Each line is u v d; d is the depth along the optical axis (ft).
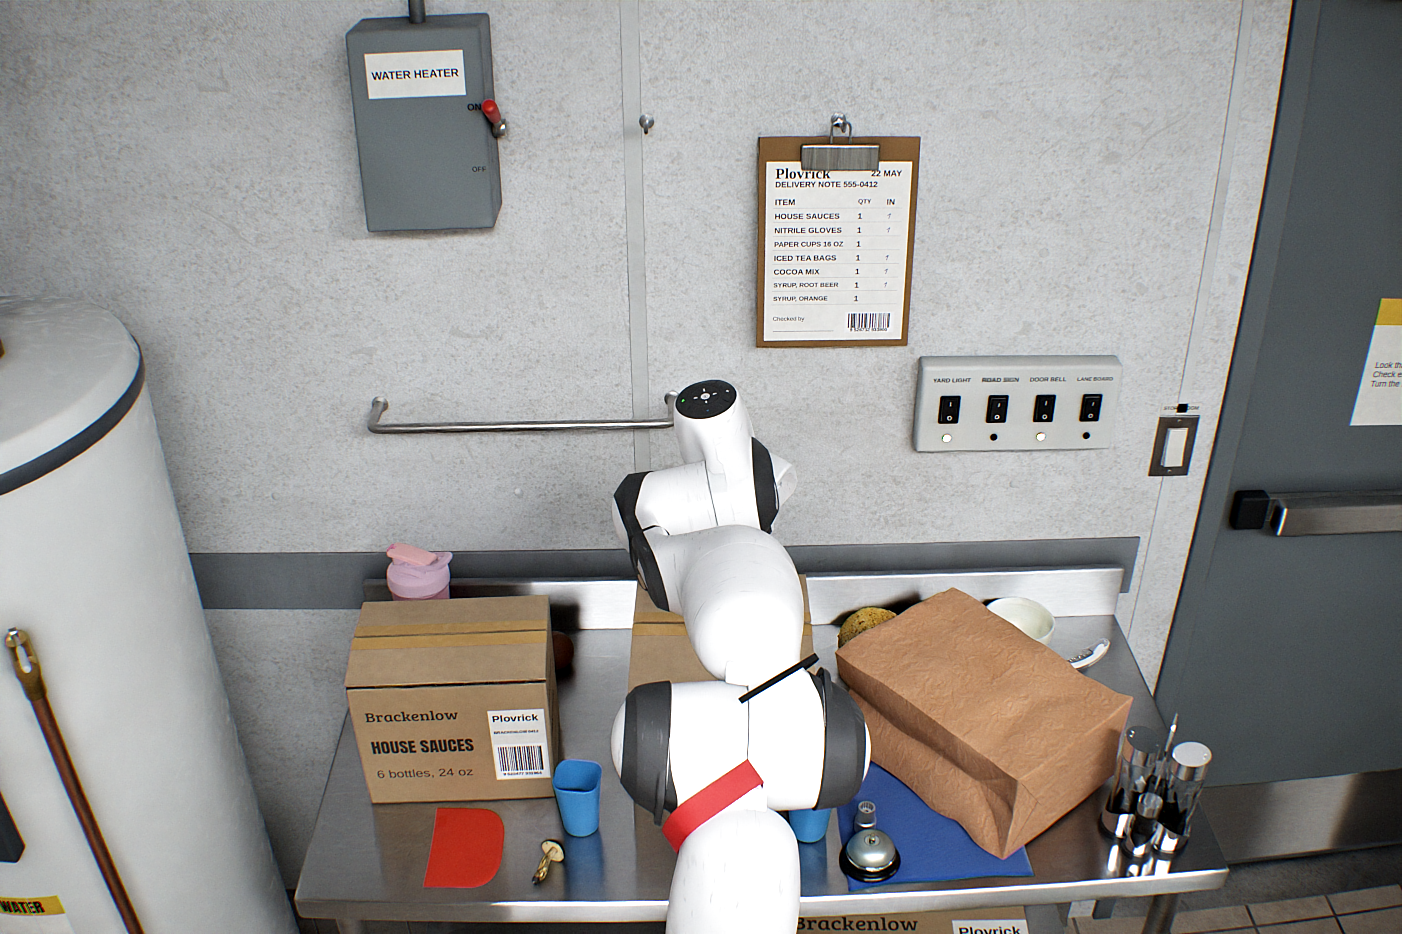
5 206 5.872
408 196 5.600
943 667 5.944
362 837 5.730
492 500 6.811
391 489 6.762
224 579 7.018
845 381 6.498
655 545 4.094
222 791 6.063
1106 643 6.868
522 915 5.441
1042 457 6.756
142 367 5.309
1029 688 5.831
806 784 3.387
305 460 6.658
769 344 6.240
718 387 4.643
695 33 5.589
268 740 7.674
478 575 7.034
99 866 5.212
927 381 6.339
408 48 5.262
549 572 7.034
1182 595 7.216
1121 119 5.817
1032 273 6.215
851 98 5.755
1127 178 5.968
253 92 5.653
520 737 5.763
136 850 5.544
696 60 5.652
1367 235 6.483
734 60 5.655
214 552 6.947
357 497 6.783
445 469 6.706
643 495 4.512
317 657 7.339
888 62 5.672
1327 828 8.886
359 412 6.521
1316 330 6.773
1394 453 7.201
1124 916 8.716
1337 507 7.142
